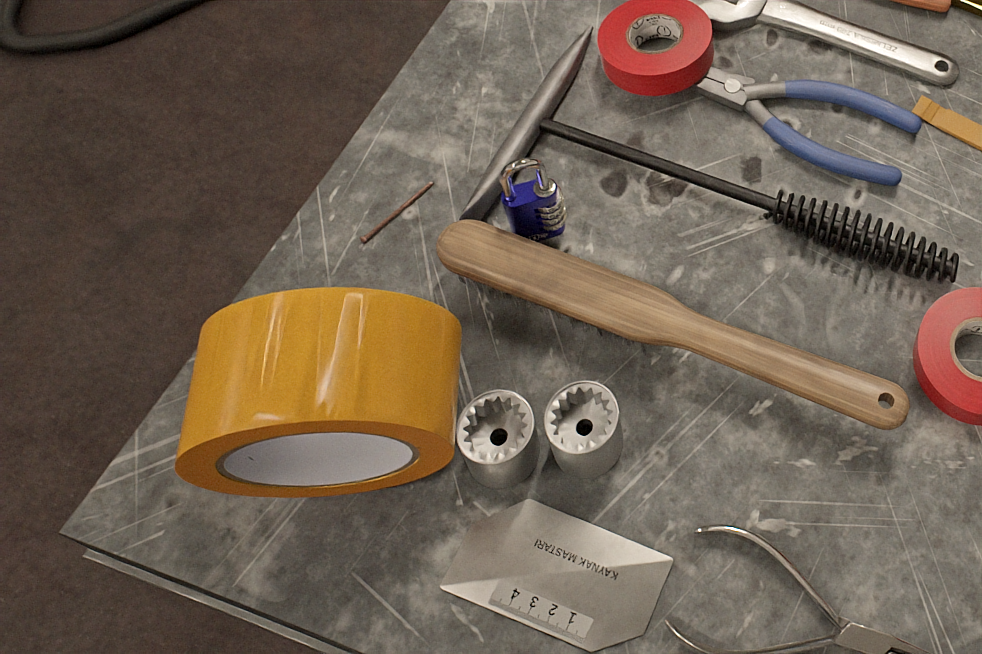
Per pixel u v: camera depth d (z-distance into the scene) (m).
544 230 0.666
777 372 0.604
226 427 0.505
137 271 1.301
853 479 0.616
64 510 1.172
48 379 1.236
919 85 0.753
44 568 1.145
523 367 0.636
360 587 0.575
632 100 0.731
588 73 0.740
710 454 0.618
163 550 0.580
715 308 0.661
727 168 0.710
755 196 0.682
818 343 0.654
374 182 0.689
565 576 0.581
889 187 0.711
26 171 1.356
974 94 0.752
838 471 0.618
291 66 1.452
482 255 0.630
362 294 0.538
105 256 1.308
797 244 0.686
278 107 1.420
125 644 1.116
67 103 1.404
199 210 1.343
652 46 0.754
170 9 1.464
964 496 0.616
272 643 1.121
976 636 0.581
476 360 0.636
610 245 0.677
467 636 0.567
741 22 0.758
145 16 1.452
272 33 1.475
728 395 0.635
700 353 0.615
